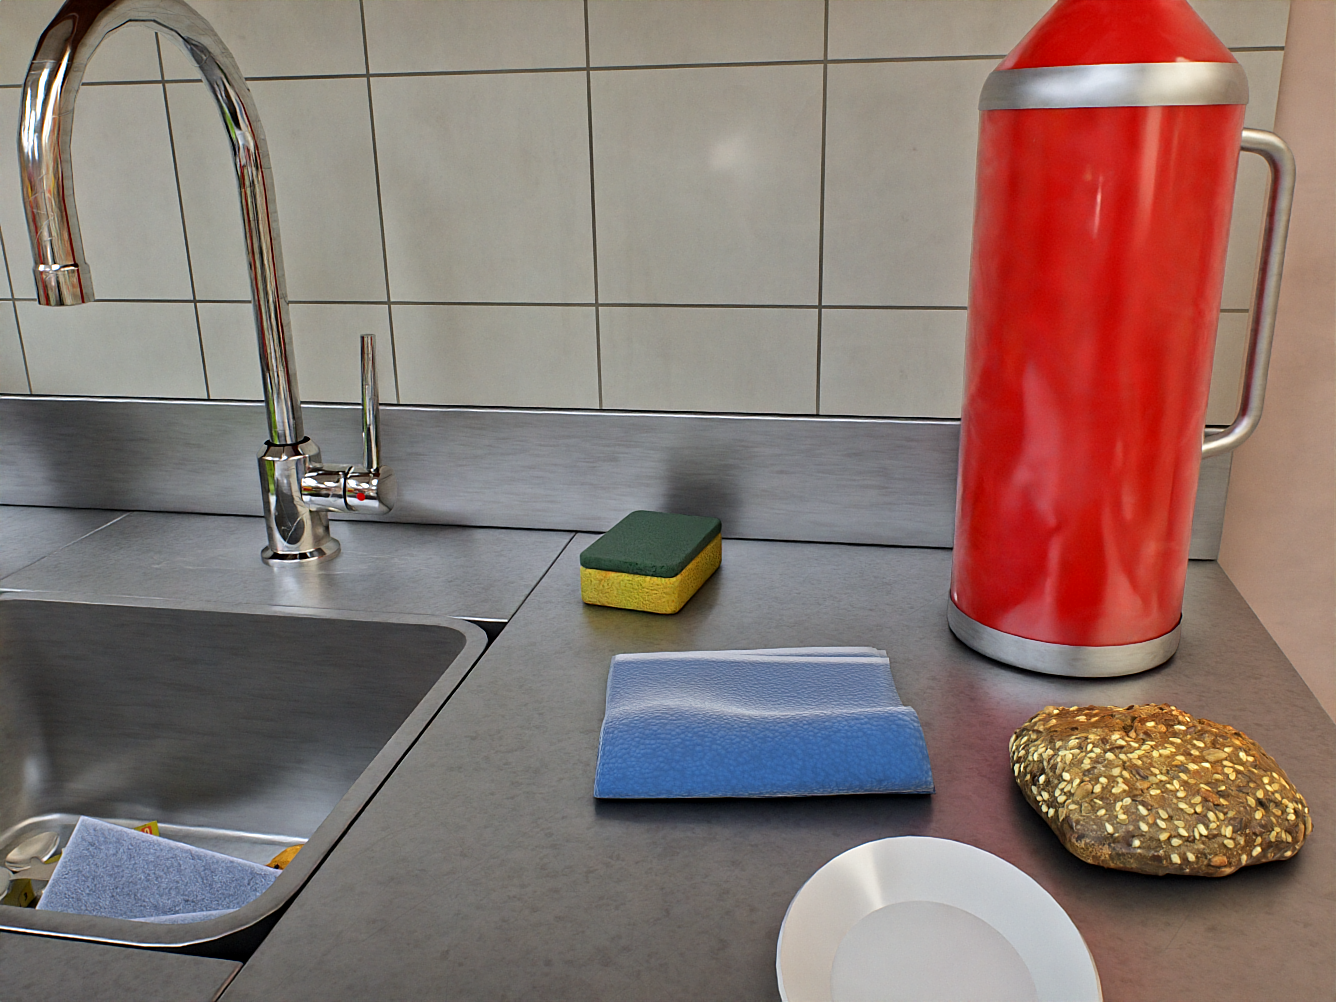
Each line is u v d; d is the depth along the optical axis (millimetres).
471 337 816
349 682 711
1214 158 531
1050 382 565
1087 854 445
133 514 899
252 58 784
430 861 466
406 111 776
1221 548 771
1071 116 527
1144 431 563
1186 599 702
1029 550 594
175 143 813
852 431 779
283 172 805
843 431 780
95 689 748
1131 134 520
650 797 497
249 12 775
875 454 781
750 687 588
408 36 760
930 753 538
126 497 904
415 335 824
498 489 842
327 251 817
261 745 736
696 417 797
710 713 529
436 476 848
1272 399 736
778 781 495
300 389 854
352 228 808
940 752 538
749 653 629
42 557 812
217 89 684
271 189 728
